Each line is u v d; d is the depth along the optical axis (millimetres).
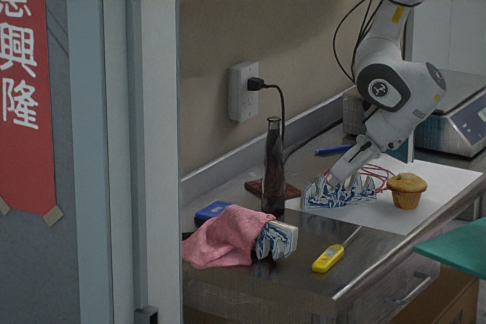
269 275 2369
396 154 2967
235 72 2775
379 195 2752
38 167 1640
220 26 2727
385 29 2572
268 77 2947
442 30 4521
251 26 2839
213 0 2685
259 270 2390
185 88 2652
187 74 2649
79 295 1669
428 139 3008
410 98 2521
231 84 2790
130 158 1612
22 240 1697
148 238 1683
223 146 2828
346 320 2418
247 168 2894
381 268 2437
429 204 2704
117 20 1539
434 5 4506
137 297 1674
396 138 2568
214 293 2563
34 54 1589
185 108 2666
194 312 2849
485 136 3030
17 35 1595
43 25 1567
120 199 1612
